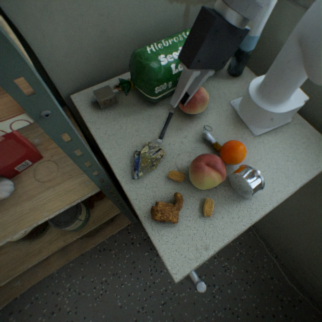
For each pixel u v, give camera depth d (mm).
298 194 812
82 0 435
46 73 506
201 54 350
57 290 1075
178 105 569
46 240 750
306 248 936
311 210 794
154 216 408
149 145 492
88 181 513
